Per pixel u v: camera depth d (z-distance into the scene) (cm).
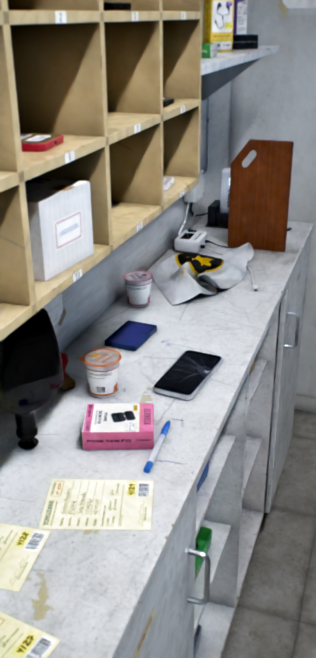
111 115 99.0
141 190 105.9
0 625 74.1
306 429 271.1
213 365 126.6
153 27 95.2
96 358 116.8
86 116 81.6
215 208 210.6
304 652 176.6
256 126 242.5
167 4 113.3
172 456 102.3
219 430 110.2
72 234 79.5
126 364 129.3
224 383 122.4
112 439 103.0
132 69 98.6
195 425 110.0
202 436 107.1
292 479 242.1
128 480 97.0
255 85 236.9
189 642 114.0
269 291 162.8
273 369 188.4
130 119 95.2
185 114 120.0
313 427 272.4
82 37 77.8
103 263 148.6
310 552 209.3
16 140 62.9
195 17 109.9
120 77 99.6
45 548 84.8
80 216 80.5
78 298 138.4
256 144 179.8
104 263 149.1
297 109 235.7
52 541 85.9
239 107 241.7
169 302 156.9
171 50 116.2
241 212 188.9
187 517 99.7
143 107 100.4
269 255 187.0
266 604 191.0
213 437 106.9
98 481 96.9
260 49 175.8
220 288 164.8
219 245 192.9
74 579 80.1
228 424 153.3
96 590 78.6
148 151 102.9
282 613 188.1
